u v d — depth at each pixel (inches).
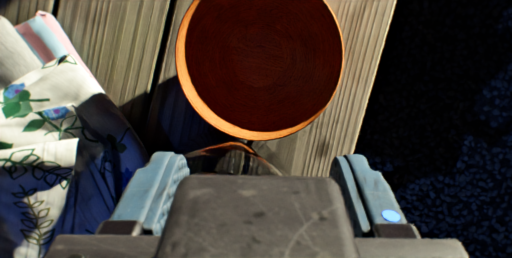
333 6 13.43
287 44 13.12
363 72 13.72
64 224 12.75
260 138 11.73
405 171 47.22
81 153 12.45
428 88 45.67
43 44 12.49
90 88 12.32
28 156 11.21
